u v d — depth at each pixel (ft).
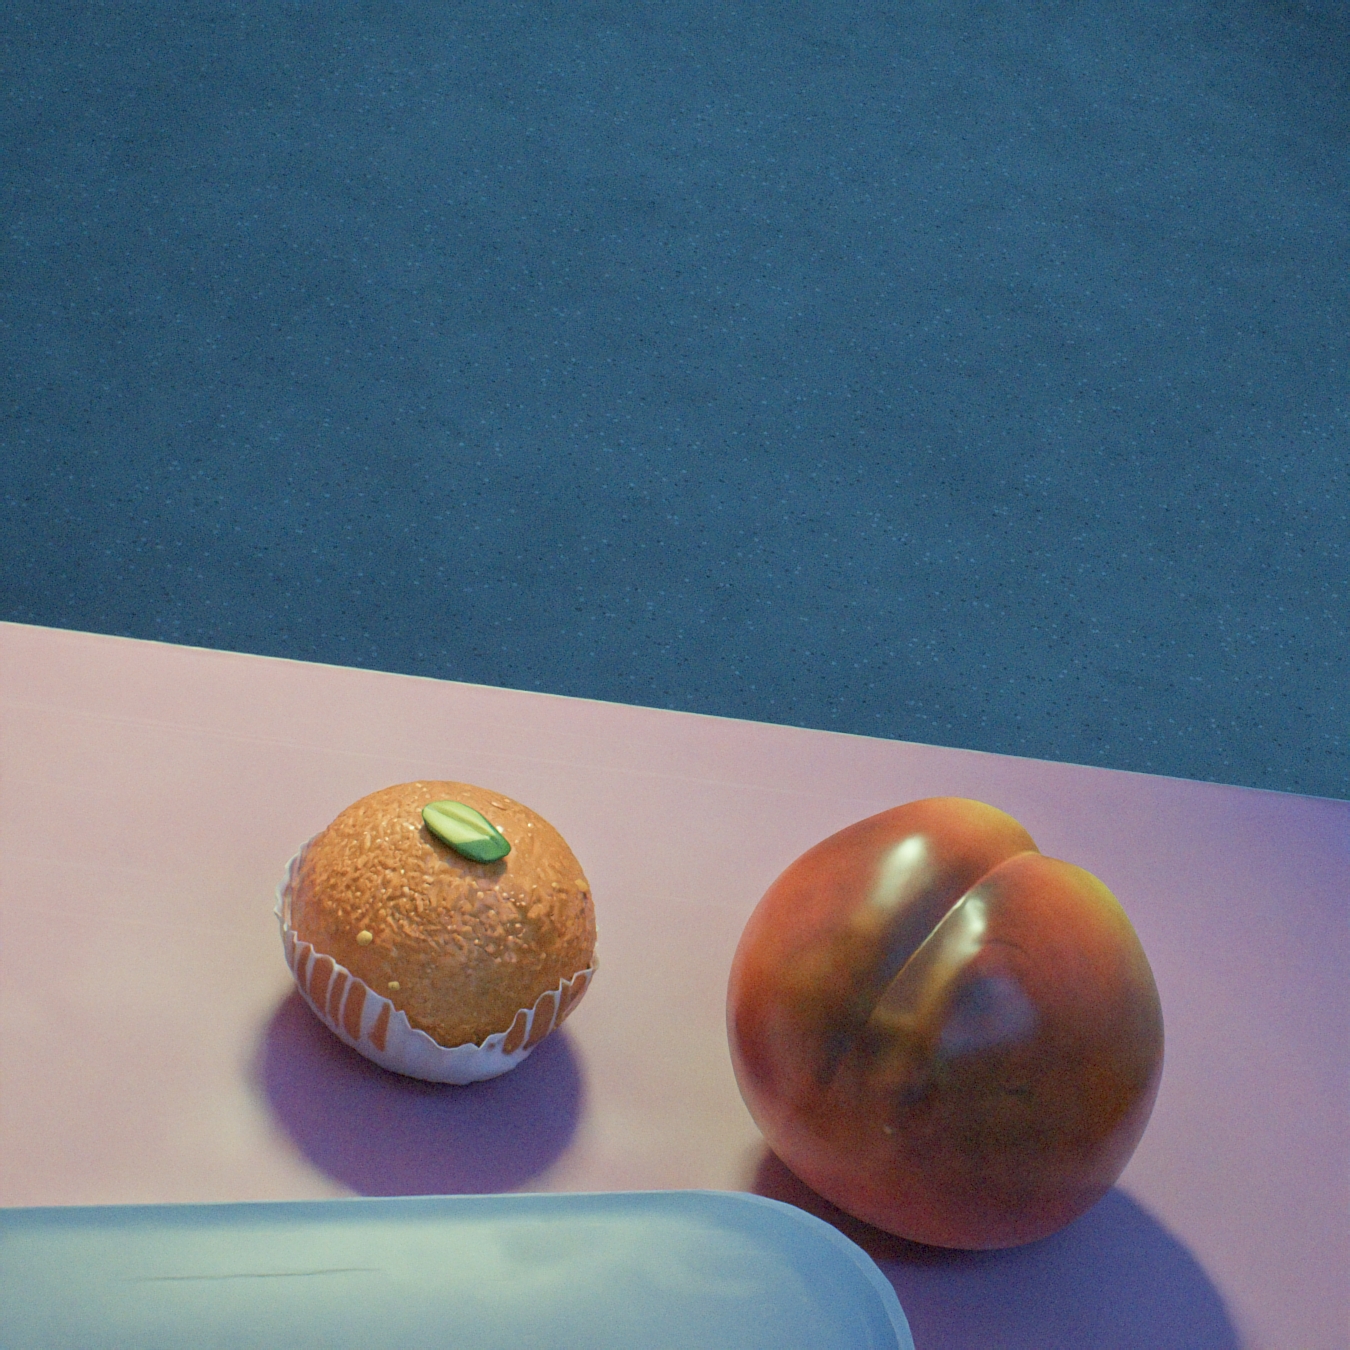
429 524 6.140
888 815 1.824
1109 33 8.026
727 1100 1.915
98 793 1.991
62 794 1.985
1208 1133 1.974
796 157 7.327
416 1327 1.445
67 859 1.947
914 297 7.018
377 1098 1.862
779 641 6.100
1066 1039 1.745
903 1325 1.528
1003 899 1.768
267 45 7.220
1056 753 6.029
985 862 1.793
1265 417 6.959
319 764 2.048
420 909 1.805
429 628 5.928
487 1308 1.460
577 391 6.533
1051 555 6.459
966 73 7.747
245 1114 1.834
